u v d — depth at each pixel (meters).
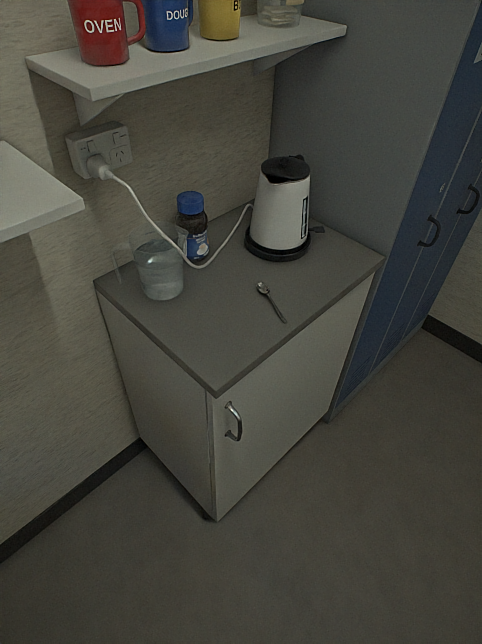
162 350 0.905
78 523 1.465
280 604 1.314
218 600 1.317
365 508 1.525
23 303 0.916
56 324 1.013
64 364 1.104
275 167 0.972
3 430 1.074
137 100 0.853
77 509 1.498
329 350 1.249
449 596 1.340
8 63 0.663
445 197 1.209
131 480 1.575
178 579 1.354
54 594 1.318
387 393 1.878
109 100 0.675
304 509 1.517
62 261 0.930
